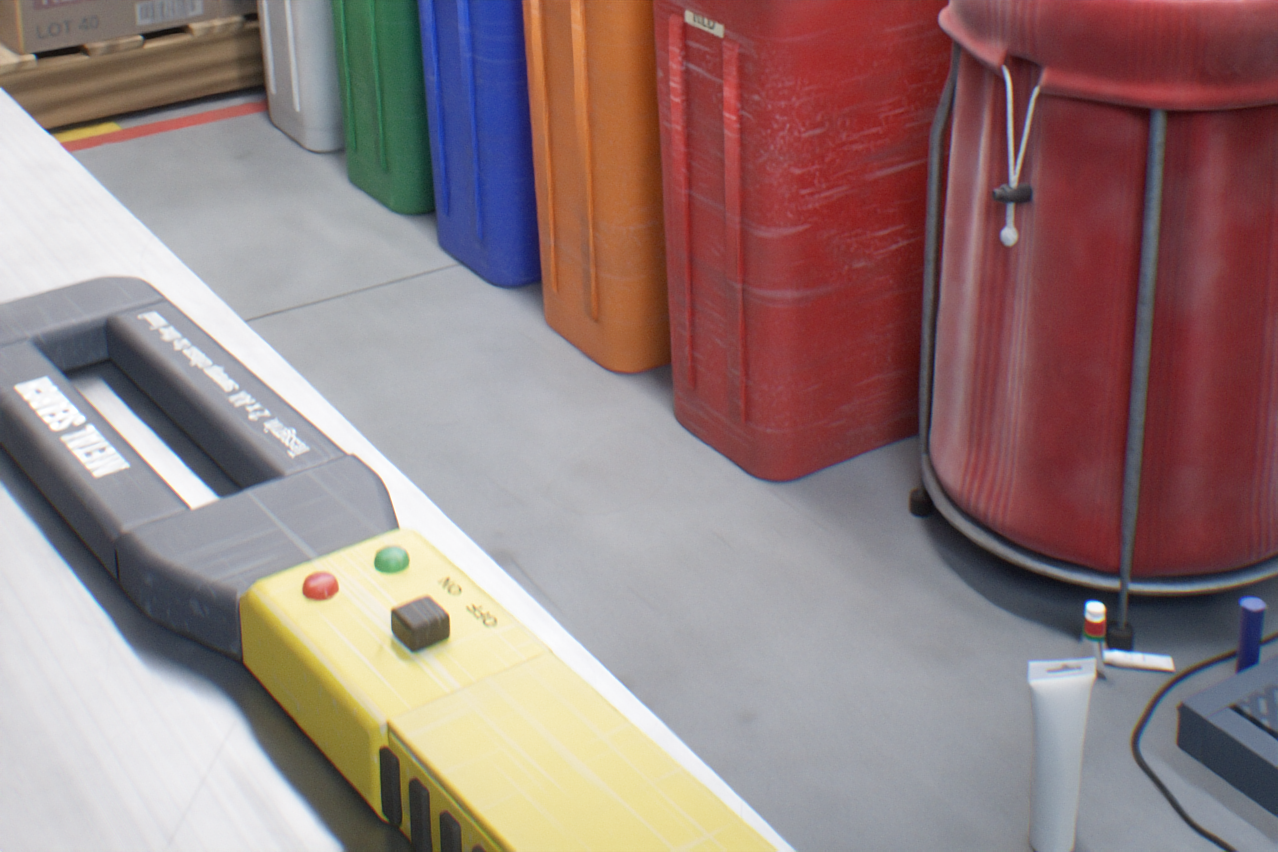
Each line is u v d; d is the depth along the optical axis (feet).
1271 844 5.640
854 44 7.057
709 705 6.264
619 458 7.689
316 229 9.787
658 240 8.173
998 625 6.636
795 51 6.923
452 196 9.313
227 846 1.607
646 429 7.896
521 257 9.078
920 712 6.215
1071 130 6.201
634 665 6.463
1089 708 6.221
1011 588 6.835
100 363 2.396
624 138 7.962
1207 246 6.165
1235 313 6.256
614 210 8.078
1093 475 6.432
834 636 6.593
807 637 6.590
